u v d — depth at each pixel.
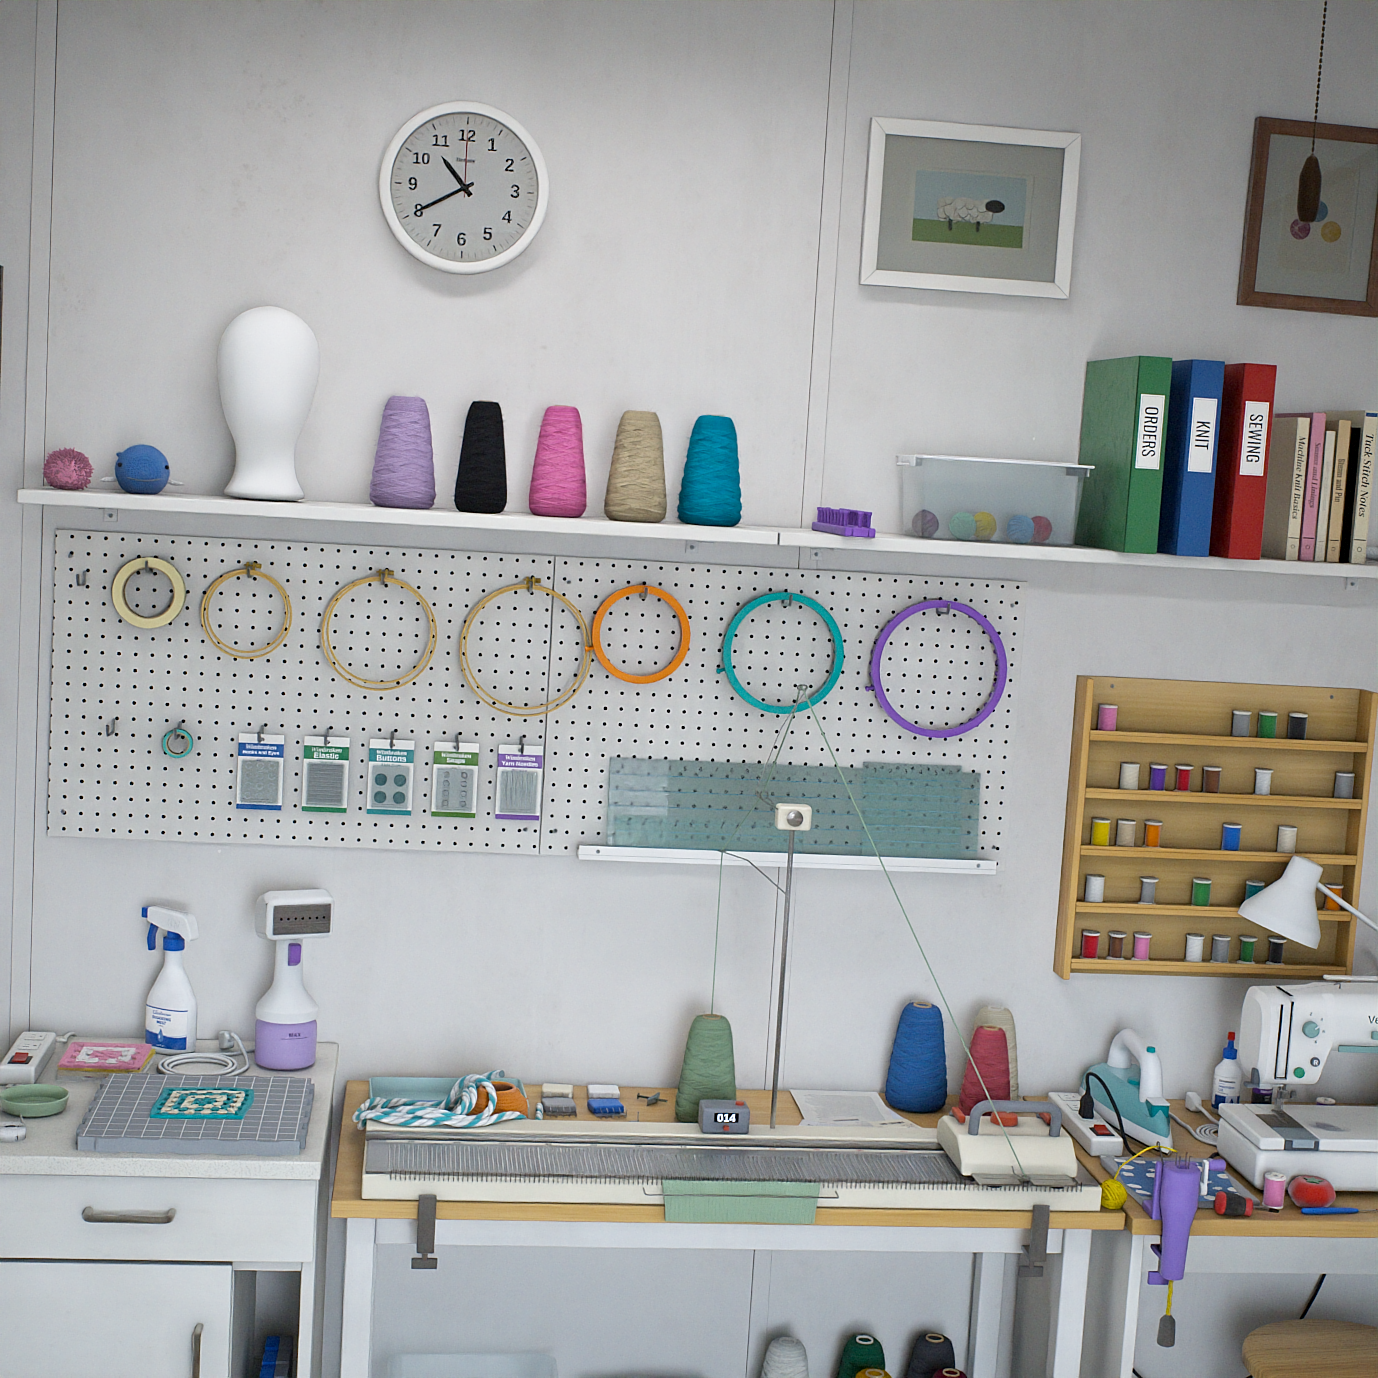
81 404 3.316
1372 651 3.612
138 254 3.300
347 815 3.417
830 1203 3.006
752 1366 3.623
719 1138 3.142
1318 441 3.352
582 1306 3.580
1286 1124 3.231
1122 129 3.459
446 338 3.370
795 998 3.562
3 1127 2.900
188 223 3.304
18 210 3.271
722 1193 2.968
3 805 3.372
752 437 3.445
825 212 3.413
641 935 3.518
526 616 3.415
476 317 3.372
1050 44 3.429
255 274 3.324
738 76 3.377
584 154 3.363
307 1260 2.922
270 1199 2.906
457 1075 3.509
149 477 3.173
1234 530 3.266
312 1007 3.304
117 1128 2.917
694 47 3.364
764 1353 3.622
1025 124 3.439
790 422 3.450
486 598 3.366
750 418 3.442
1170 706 3.569
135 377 3.321
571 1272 3.571
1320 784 3.616
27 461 3.311
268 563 3.357
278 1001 3.283
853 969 3.568
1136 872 3.596
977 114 3.428
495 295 3.371
